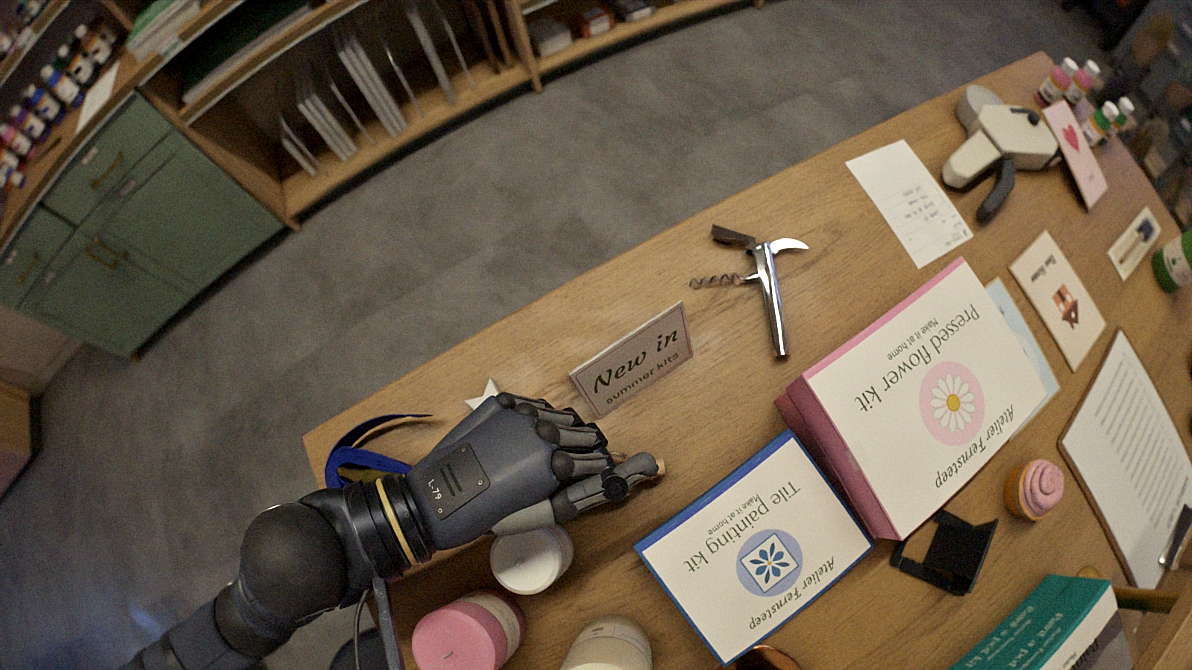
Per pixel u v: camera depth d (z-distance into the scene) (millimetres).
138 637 1100
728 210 507
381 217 1506
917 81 1527
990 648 321
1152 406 378
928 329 350
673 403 451
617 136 1517
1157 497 342
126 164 870
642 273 493
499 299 1377
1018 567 361
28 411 1356
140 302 1244
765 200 508
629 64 1619
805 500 365
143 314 1290
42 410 1454
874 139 524
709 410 447
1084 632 248
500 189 1491
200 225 1207
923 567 376
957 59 1562
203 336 1447
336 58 1415
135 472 1308
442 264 1428
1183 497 331
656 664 379
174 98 901
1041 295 442
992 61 1557
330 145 1388
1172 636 131
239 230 1331
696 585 353
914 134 524
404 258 1448
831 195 504
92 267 998
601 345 474
